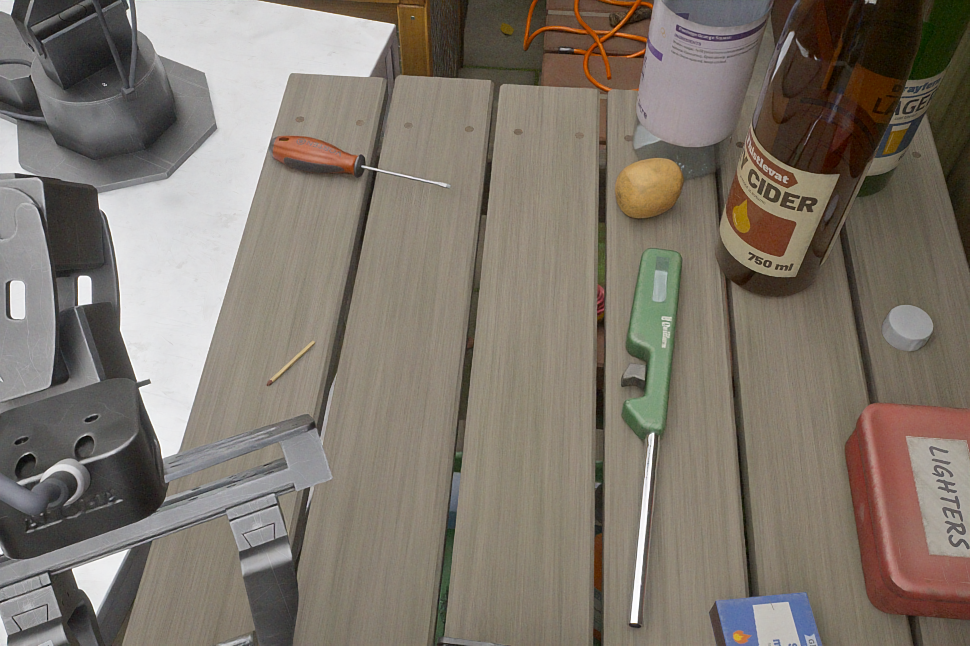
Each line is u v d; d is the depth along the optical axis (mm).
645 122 722
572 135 777
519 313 674
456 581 561
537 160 761
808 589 560
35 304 341
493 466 605
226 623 547
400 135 776
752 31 637
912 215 729
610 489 596
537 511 587
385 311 674
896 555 525
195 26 1135
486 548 573
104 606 738
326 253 705
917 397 636
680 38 644
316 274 693
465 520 584
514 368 647
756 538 580
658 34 660
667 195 694
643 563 554
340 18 1145
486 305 678
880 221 725
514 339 661
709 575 564
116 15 943
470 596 556
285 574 364
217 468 603
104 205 970
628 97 804
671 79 673
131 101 959
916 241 714
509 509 588
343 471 602
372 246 709
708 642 542
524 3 2051
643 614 538
